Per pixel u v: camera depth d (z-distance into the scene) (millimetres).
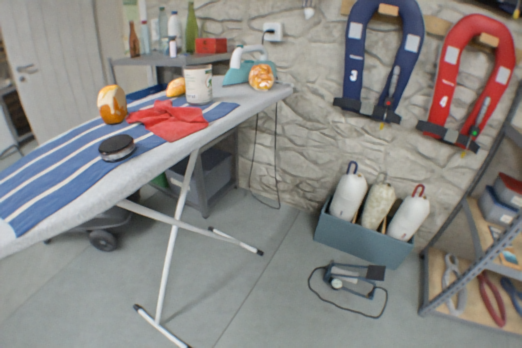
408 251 1020
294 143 1274
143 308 903
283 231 1367
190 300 972
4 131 1790
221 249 1235
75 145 393
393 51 779
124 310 876
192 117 491
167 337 812
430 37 669
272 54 1045
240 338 847
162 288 806
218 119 505
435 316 883
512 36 447
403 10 621
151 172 349
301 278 1109
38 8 993
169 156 378
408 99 853
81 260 1050
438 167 927
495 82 565
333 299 1011
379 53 813
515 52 469
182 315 906
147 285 1005
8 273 844
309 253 1240
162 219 616
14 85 1790
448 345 744
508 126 616
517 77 538
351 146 1115
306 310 965
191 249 1217
